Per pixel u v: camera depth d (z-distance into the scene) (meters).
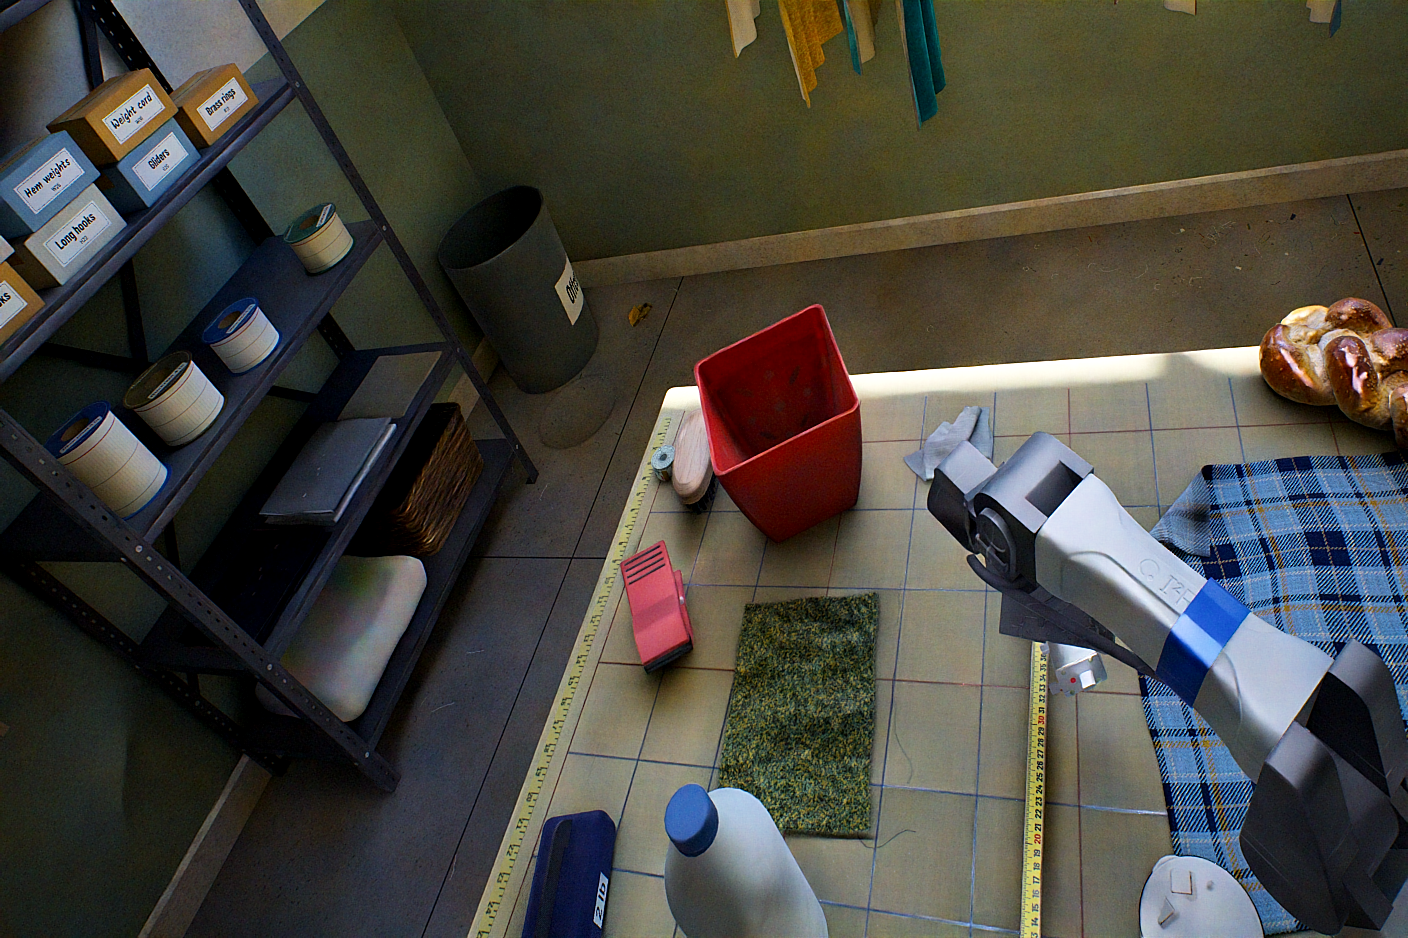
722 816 0.621
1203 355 1.064
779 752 0.891
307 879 2.026
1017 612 0.747
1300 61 2.256
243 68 2.263
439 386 2.308
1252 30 2.234
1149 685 0.825
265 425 2.289
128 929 1.924
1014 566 0.611
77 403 1.861
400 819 2.055
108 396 1.921
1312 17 1.838
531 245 2.704
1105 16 2.292
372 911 1.923
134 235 1.571
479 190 3.150
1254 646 0.482
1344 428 0.940
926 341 2.575
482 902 0.890
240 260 2.236
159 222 1.614
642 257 3.188
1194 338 2.271
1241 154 2.450
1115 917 0.713
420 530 2.320
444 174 2.976
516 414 2.957
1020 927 0.714
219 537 2.121
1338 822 0.447
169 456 1.703
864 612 0.969
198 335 2.022
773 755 0.892
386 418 2.180
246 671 1.793
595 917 0.816
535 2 2.636
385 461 2.120
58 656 1.811
